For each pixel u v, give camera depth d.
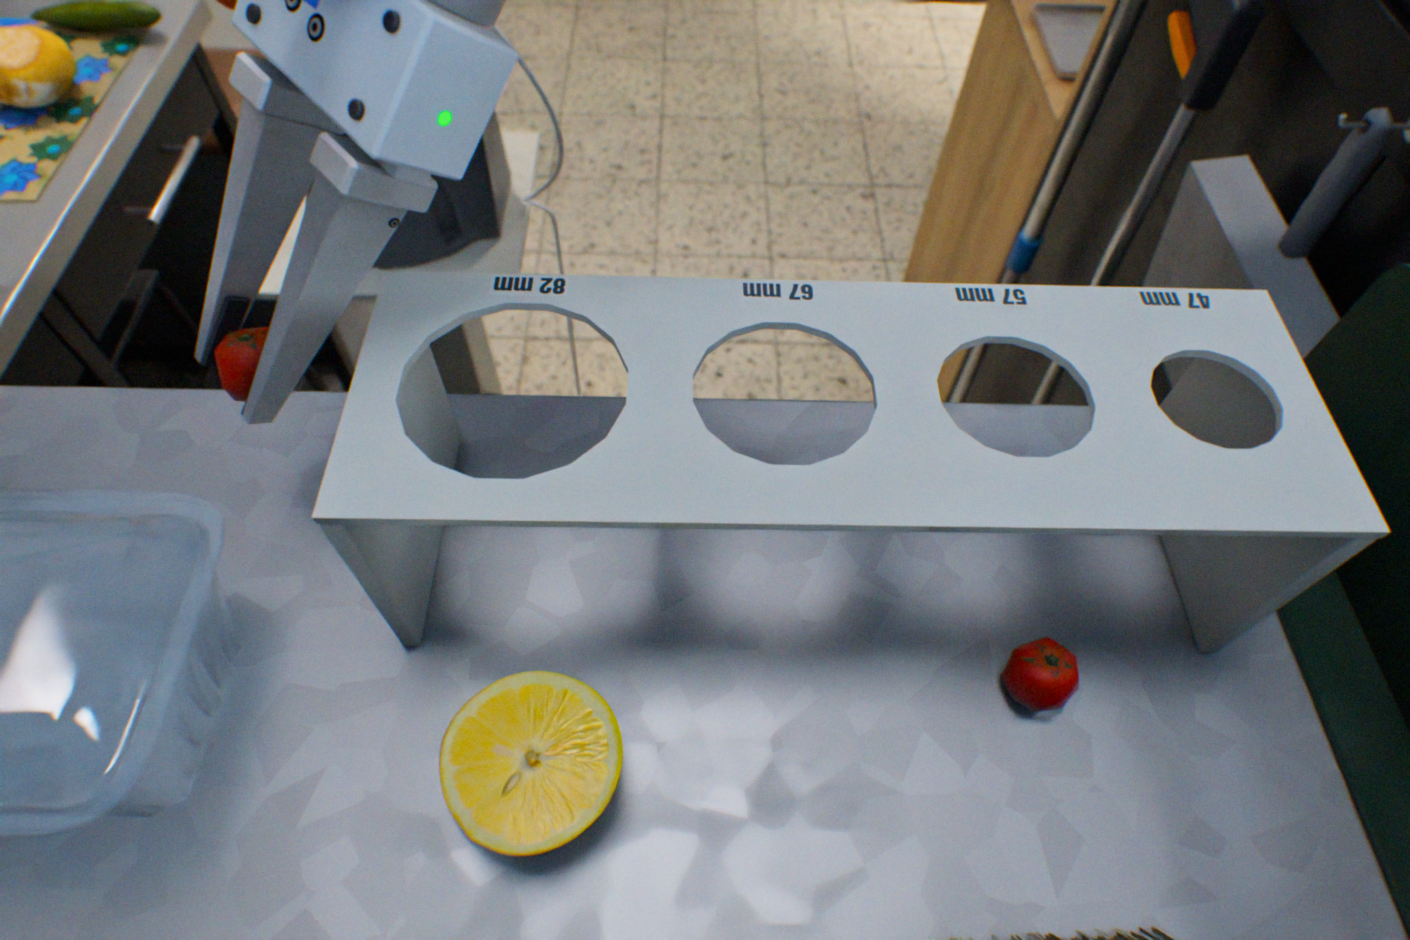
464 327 1.263
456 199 1.053
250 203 0.303
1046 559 0.397
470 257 1.082
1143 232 0.979
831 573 0.389
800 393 1.986
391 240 1.041
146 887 0.309
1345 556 0.297
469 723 0.311
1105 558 0.398
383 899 0.309
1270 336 0.331
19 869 0.311
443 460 0.393
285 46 0.270
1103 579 0.392
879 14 2.923
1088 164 1.116
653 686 0.357
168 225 1.584
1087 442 0.299
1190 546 0.380
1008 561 0.395
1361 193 0.664
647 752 0.342
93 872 0.311
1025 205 1.324
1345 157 0.614
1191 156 0.889
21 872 0.310
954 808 0.334
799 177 2.423
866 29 2.868
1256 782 0.343
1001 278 1.416
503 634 0.367
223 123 1.321
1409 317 0.356
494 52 0.260
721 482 0.285
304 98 0.290
